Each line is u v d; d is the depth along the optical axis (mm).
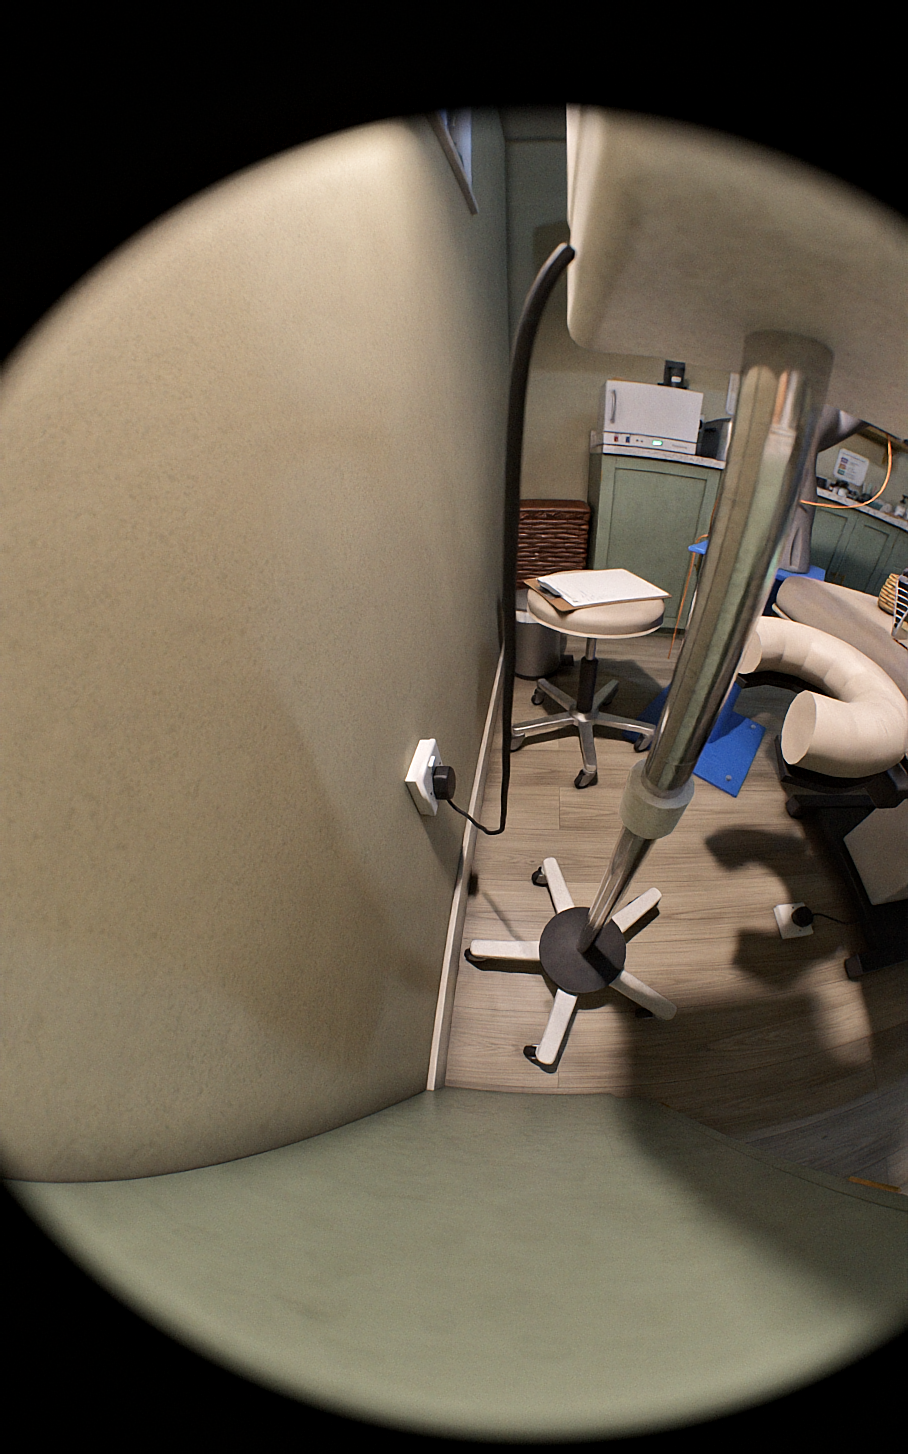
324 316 133
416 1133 255
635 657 1555
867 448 1047
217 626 153
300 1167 132
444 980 612
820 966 654
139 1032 89
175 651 127
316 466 203
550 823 961
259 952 188
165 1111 84
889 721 243
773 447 76
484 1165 199
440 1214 118
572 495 1560
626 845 282
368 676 350
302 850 247
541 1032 617
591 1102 450
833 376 63
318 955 255
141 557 95
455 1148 230
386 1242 82
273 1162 125
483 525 890
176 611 123
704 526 1217
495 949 643
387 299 191
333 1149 175
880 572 1185
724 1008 624
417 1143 229
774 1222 81
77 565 65
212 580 142
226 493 133
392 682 412
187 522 114
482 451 777
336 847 297
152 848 119
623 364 1028
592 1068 566
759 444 78
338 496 243
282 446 161
